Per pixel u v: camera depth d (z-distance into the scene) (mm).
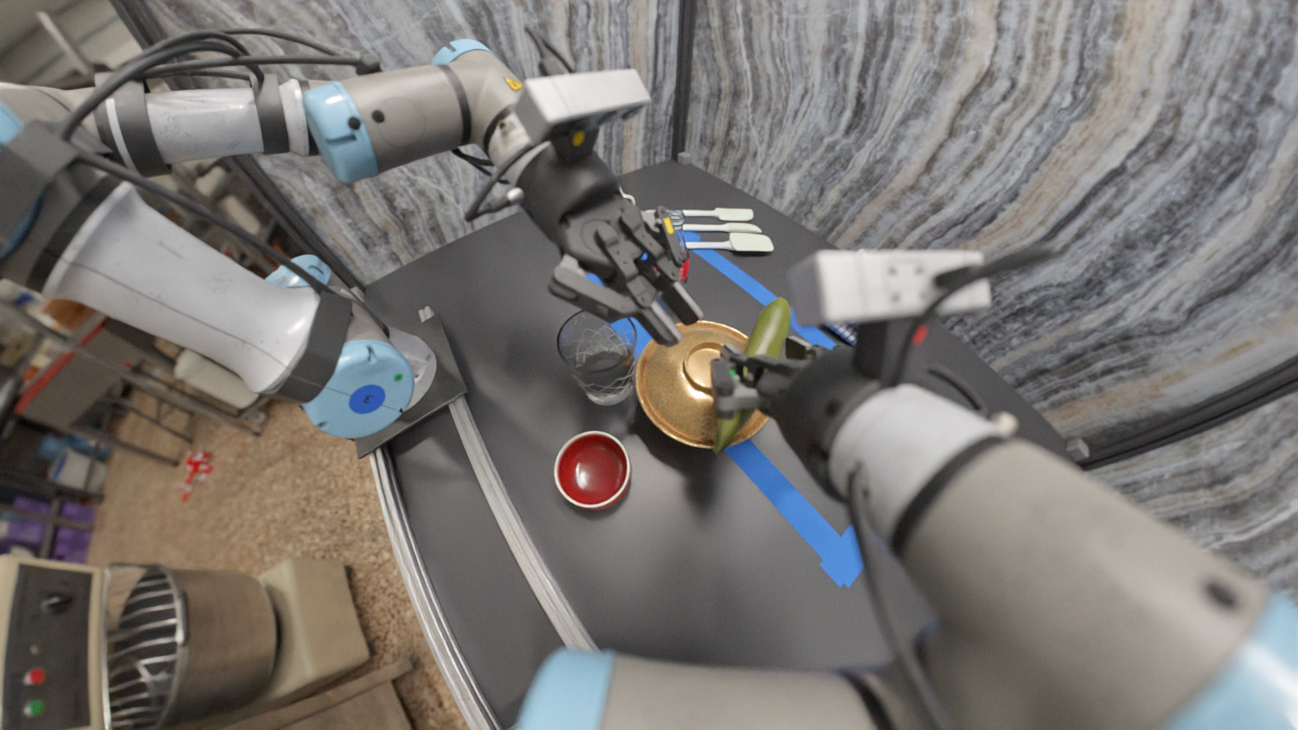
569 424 376
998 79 228
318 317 161
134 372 1240
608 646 243
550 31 421
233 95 101
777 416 162
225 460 983
